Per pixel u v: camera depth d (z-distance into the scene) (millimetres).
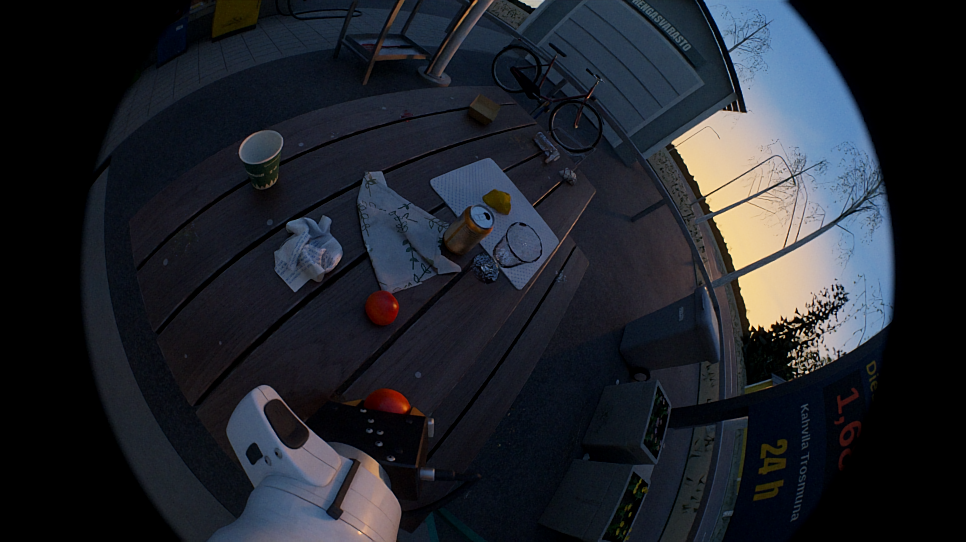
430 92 733
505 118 925
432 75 1971
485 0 1263
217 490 309
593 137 4119
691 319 1493
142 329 319
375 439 162
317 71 1313
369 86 1556
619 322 2179
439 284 503
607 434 1337
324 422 165
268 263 327
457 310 504
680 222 2941
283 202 370
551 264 1189
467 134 739
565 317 1767
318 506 64
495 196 652
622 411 1411
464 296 525
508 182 745
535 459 1218
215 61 681
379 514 85
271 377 274
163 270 181
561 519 952
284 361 297
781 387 791
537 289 1076
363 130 533
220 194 287
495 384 807
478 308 533
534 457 1220
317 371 323
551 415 1395
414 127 625
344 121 504
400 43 1688
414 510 138
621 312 2261
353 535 60
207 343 219
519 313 974
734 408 1076
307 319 342
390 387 379
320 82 1302
